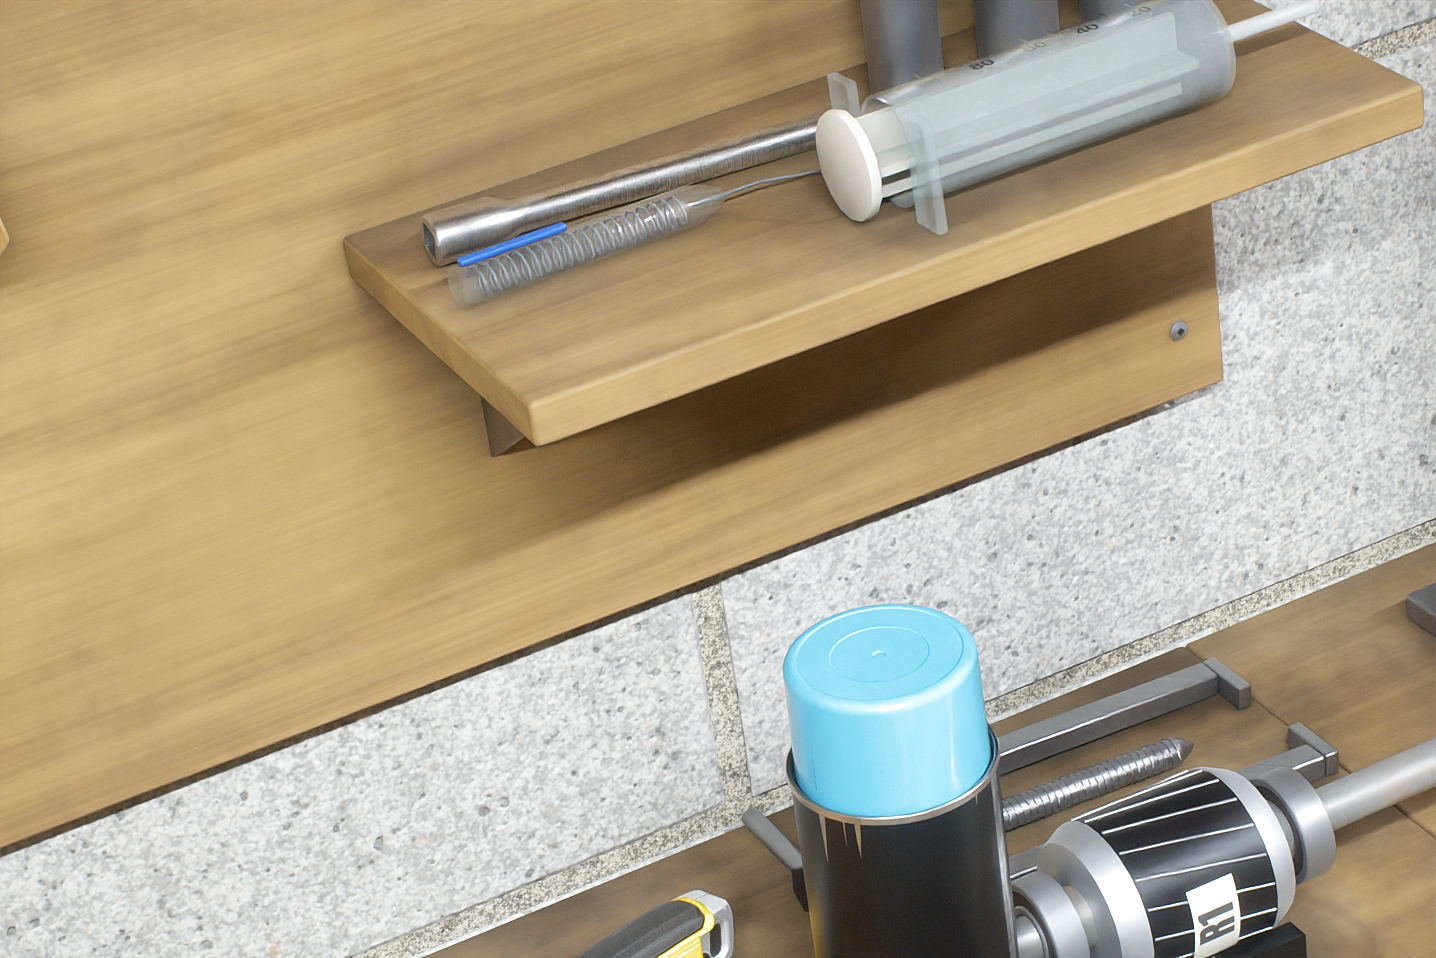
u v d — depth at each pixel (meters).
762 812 1.449
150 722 1.276
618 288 1.173
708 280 1.170
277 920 1.359
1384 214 1.468
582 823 1.407
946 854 1.164
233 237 1.215
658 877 1.412
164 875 1.328
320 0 1.195
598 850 1.416
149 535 1.246
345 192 1.227
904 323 1.356
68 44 1.161
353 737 1.342
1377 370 1.501
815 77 1.295
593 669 1.380
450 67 1.227
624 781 1.409
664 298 1.163
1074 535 1.461
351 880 1.368
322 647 1.296
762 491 1.357
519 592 1.325
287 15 1.192
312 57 1.202
